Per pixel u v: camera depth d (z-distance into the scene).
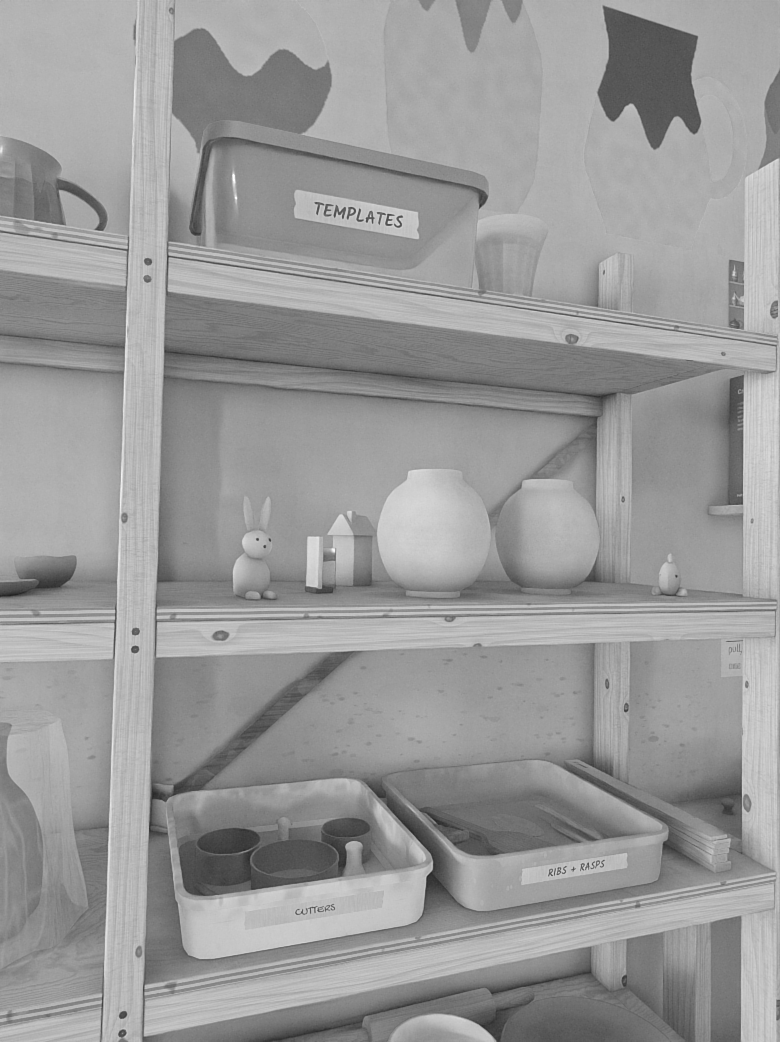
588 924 0.899
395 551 0.906
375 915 0.825
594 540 1.015
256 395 1.214
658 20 1.524
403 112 1.318
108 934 0.710
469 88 1.366
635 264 1.488
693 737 1.508
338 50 1.279
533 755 1.377
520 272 1.103
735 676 1.550
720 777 1.530
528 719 1.376
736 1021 1.528
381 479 1.287
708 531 1.535
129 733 0.721
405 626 0.826
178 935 0.811
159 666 1.151
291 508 1.230
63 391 1.113
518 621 0.876
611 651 1.364
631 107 1.494
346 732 1.253
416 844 0.903
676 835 1.062
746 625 0.998
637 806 1.147
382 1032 1.153
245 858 0.933
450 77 1.353
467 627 0.853
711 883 0.964
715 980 1.512
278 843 0.965
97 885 0.923
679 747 1.495
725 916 0.973
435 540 0.883
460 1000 1.220
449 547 0.885
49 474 1.103
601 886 0.930
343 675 1.254
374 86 1.301
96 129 1.139
